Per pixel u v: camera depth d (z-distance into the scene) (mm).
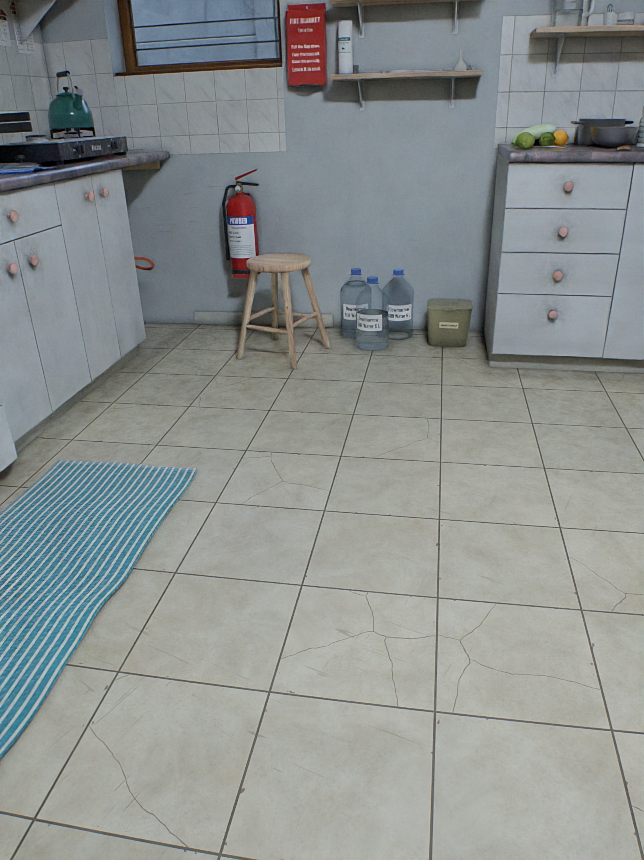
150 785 1104
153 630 1447
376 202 3115
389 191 3082
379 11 2751
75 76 3087
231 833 1024
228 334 3371
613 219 2441
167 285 3495
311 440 2263
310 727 1205
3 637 1424
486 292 3215
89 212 2523
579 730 1177
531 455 2121
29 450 2255
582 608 1468
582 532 1731
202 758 1150
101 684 1309
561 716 1206
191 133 3118
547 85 2765
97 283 2619
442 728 1194
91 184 2524
